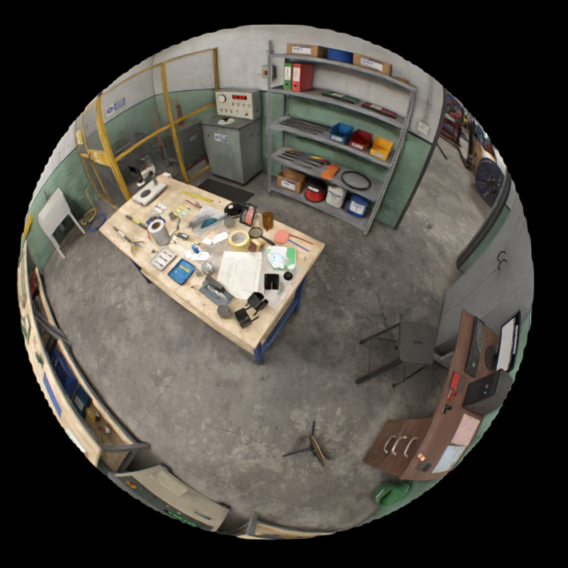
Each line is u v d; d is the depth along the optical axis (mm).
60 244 2505
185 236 1331
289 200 2768
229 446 1471
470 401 849
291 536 761
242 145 2380
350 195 2601
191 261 1265
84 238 2526
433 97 1064
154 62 1783
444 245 2499
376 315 2033
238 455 1435
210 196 1542
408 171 1916
